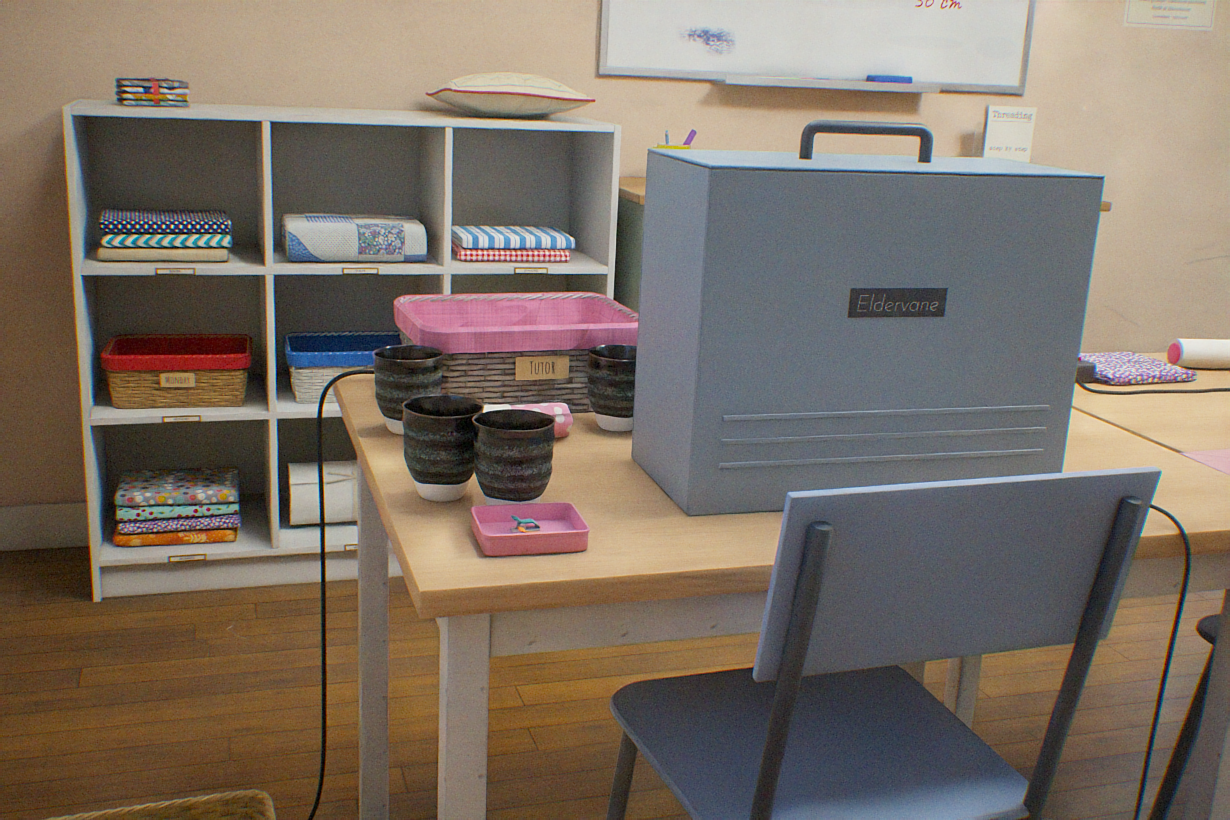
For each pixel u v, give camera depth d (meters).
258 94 2.954
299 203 3.034
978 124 3.522
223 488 2.902
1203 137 3.751
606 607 1.206
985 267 1.339
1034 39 3.505
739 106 3.305
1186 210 3.801
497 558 1.185
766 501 1.340
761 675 1.143
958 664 2.215
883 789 1.359
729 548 1.238
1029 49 3.490
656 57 3.195
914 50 3.395
